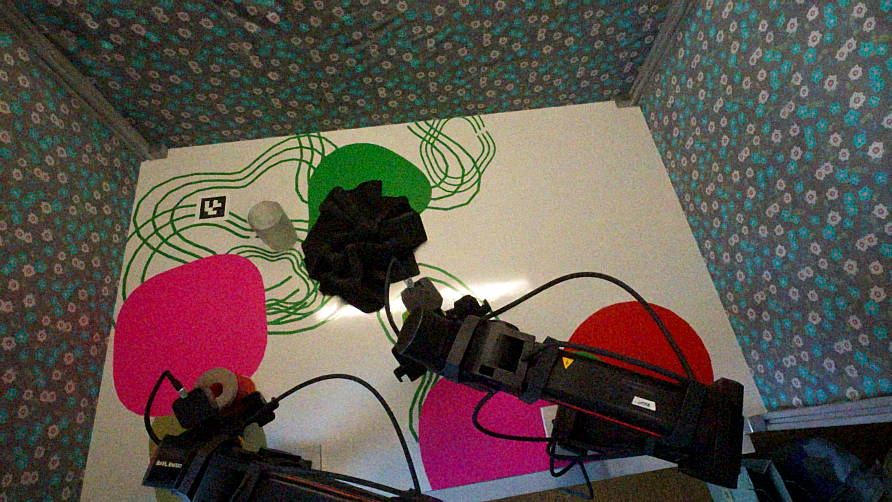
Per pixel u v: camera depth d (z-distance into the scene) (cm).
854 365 65.9
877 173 59.1
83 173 87.2
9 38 74.5
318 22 84.2
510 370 48.4
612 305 93.5
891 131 56.7
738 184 84.7
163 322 90.0
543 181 106.3
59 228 79.7
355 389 85.3
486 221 101.4
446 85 103.6
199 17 79.7
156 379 85.3
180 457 58.6
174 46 84.0
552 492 150.1
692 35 92.3
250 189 103.7
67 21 76.7
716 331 91.6
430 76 100.4
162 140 105.2
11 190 71.2
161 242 97.5
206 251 96.8
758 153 78.9
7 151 71.4
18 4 72.9
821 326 70.7
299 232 99.2
